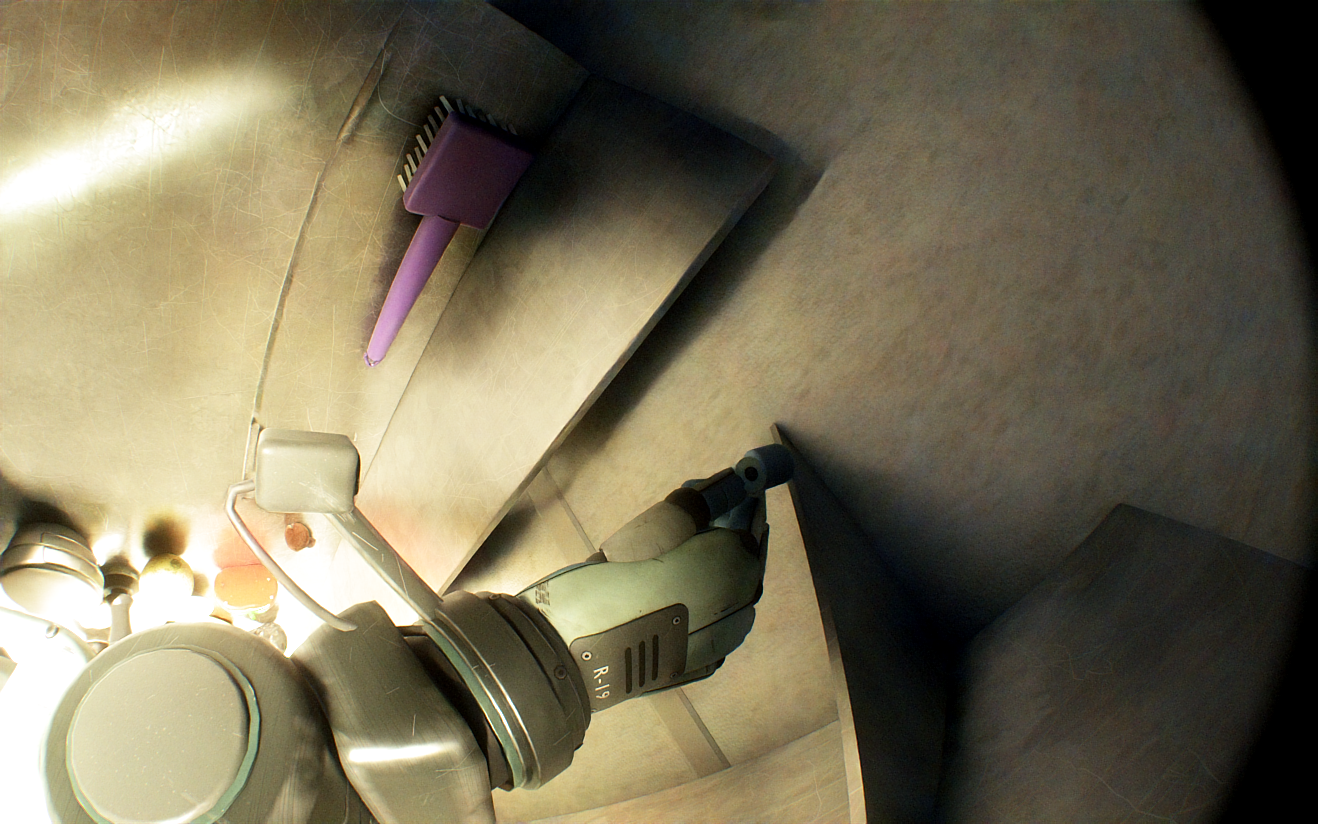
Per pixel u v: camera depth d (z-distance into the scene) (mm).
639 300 279
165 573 413
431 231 317
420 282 353
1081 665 69
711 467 274
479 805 94
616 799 303
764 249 252
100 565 388
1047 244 137
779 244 245
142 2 108
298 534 543
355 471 106
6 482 229
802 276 236
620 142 293
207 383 331
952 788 77
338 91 230
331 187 290
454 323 425
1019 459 153
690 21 281
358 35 206
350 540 107
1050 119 120
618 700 133
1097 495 121
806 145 229
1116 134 91
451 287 421
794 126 233
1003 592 152
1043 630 104
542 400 335
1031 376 149
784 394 243
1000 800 56
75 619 409
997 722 86
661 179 269
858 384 214
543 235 344
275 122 222
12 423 210
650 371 308
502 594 137
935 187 178
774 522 244
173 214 221
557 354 327
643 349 312
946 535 177
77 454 279
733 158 233
